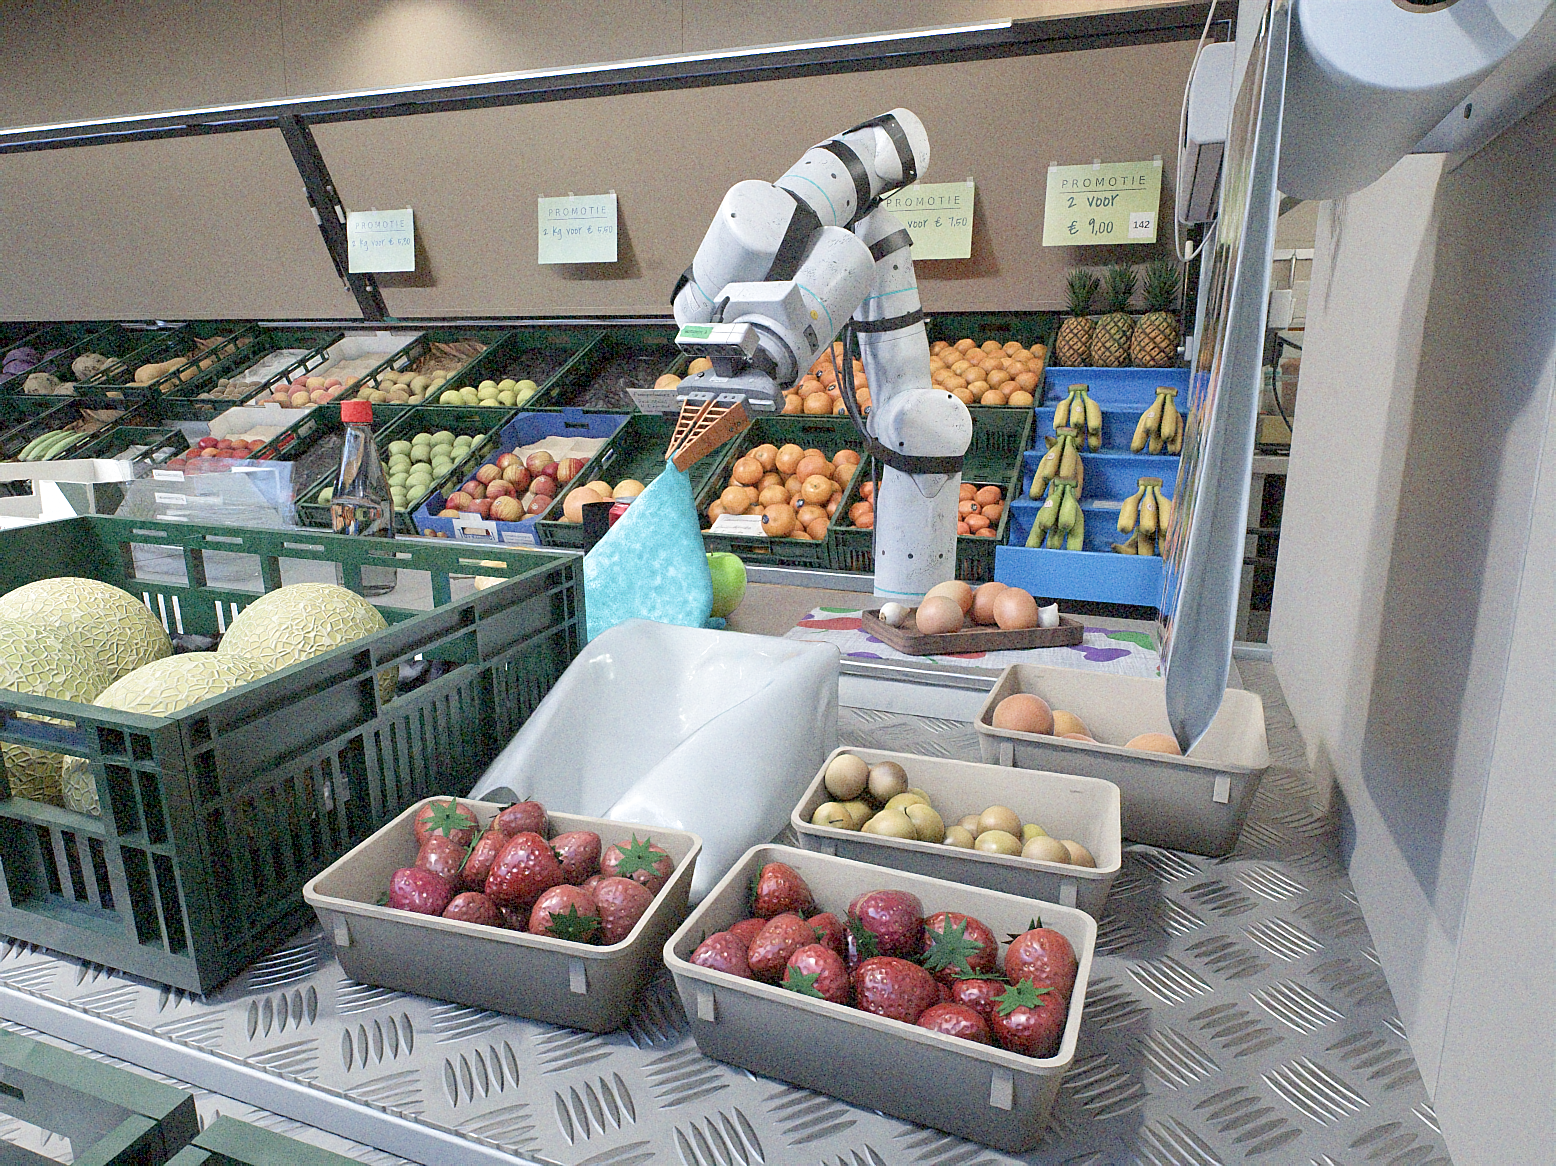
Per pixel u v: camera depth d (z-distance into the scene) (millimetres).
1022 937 464
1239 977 535
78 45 3642
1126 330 2690
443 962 501
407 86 3129
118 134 3659
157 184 3756
